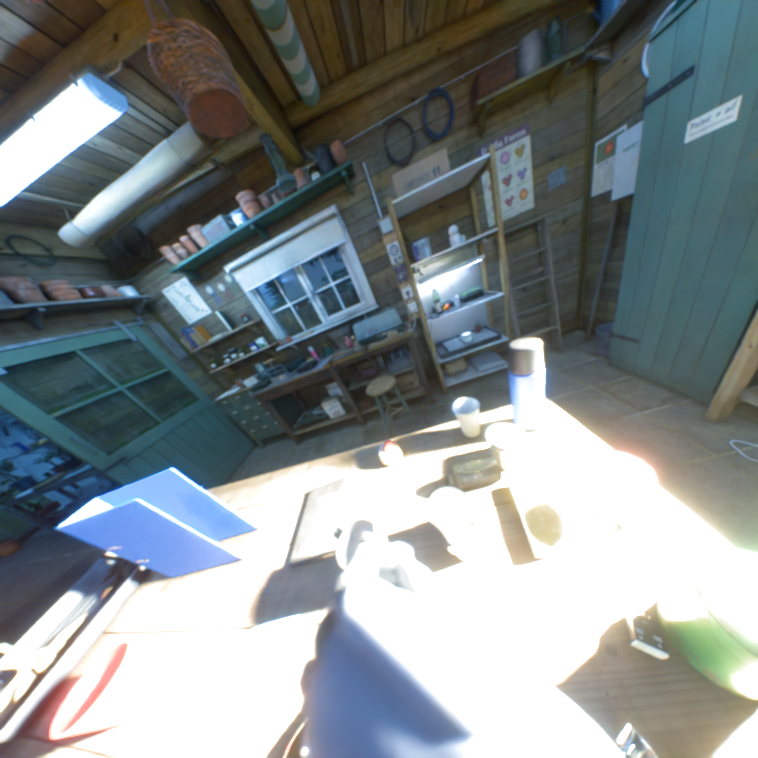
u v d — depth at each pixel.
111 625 0.497
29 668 0.437
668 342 1.171
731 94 0.687
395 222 1.435
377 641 0.064
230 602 0.445
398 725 0.052
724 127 0.730
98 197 1.300
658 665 0.211
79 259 1.755
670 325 1.134
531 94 1.398
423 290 2.071
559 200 1.703
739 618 0.151
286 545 0.523
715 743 0.167
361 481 0.610
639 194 1.070
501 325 2.262
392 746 0.050
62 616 0.566
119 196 1.300
